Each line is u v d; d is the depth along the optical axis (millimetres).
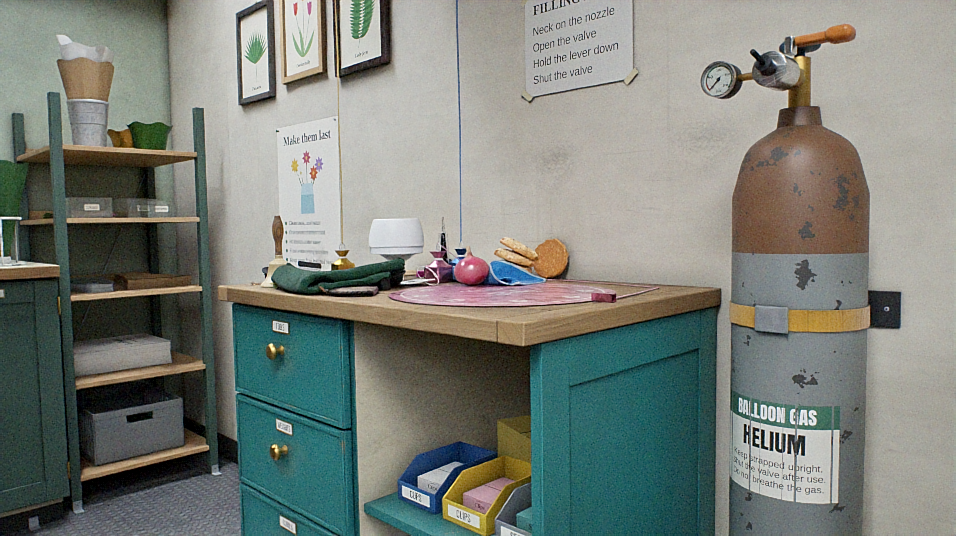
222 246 2900
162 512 2420
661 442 1208
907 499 1129
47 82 2850
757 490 1071
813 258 1005
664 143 1411
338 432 1290
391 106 2039
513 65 1690
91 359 2602
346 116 2205
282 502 1461
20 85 2782
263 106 2585
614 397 1096
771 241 1033
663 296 1199
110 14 3015
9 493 2192
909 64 1093
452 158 1864
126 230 3095
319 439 1346
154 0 3146
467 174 1826
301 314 1368
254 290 1456
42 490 2259
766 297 1044
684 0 1361
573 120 1571
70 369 2414
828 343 1011
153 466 2895
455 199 1865
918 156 1092
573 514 1027
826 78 1183
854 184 1008
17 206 2286
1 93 2736
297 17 2366
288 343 1410
